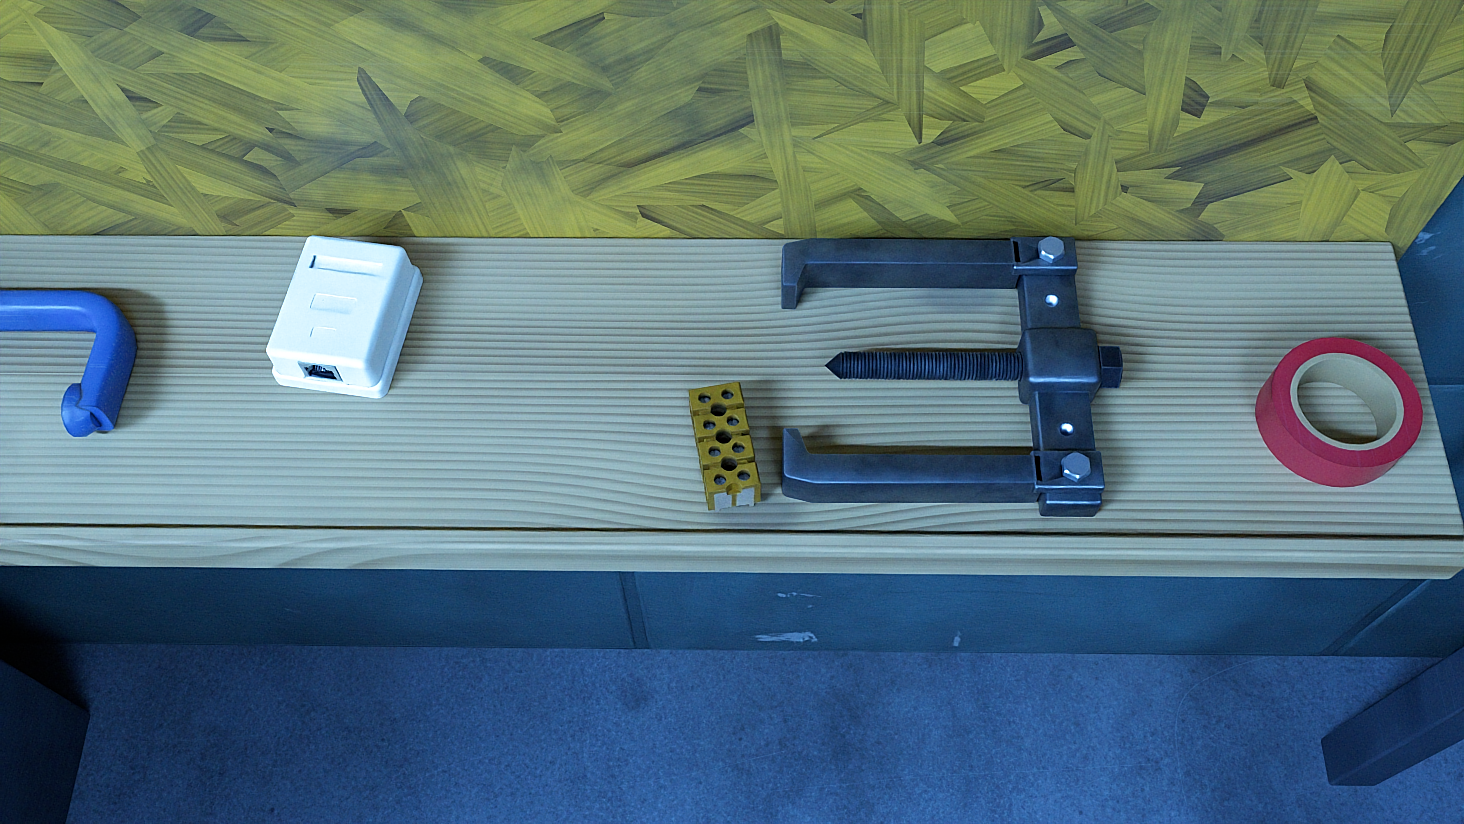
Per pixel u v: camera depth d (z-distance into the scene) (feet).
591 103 1.691
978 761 3.744
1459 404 2.494
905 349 1.854
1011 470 1.696
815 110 1.697
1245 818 3.666
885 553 1.704
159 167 1.819
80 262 1.936
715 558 1.728
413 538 1.712
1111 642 3.770
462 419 1.812
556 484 1.766
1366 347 1.777
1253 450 1.778
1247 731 3.774
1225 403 1.810
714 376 1.838
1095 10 1.537
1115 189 1.833
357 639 3.840
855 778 3.727
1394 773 3.556
